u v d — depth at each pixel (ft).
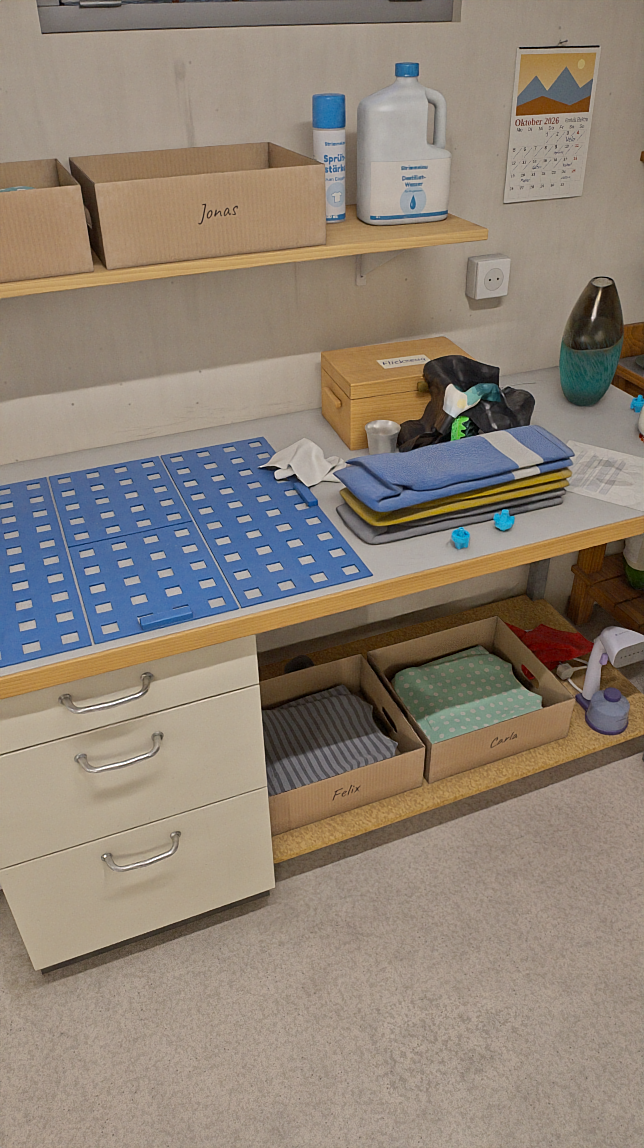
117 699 4.205
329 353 6.002
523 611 8.097
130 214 4.278
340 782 5.936
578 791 6.895
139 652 4.138
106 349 5.580
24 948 5.802
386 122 4.789
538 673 6.915
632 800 6.809
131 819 4.884
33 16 4.464
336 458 5.595
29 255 4.199
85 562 4.689
